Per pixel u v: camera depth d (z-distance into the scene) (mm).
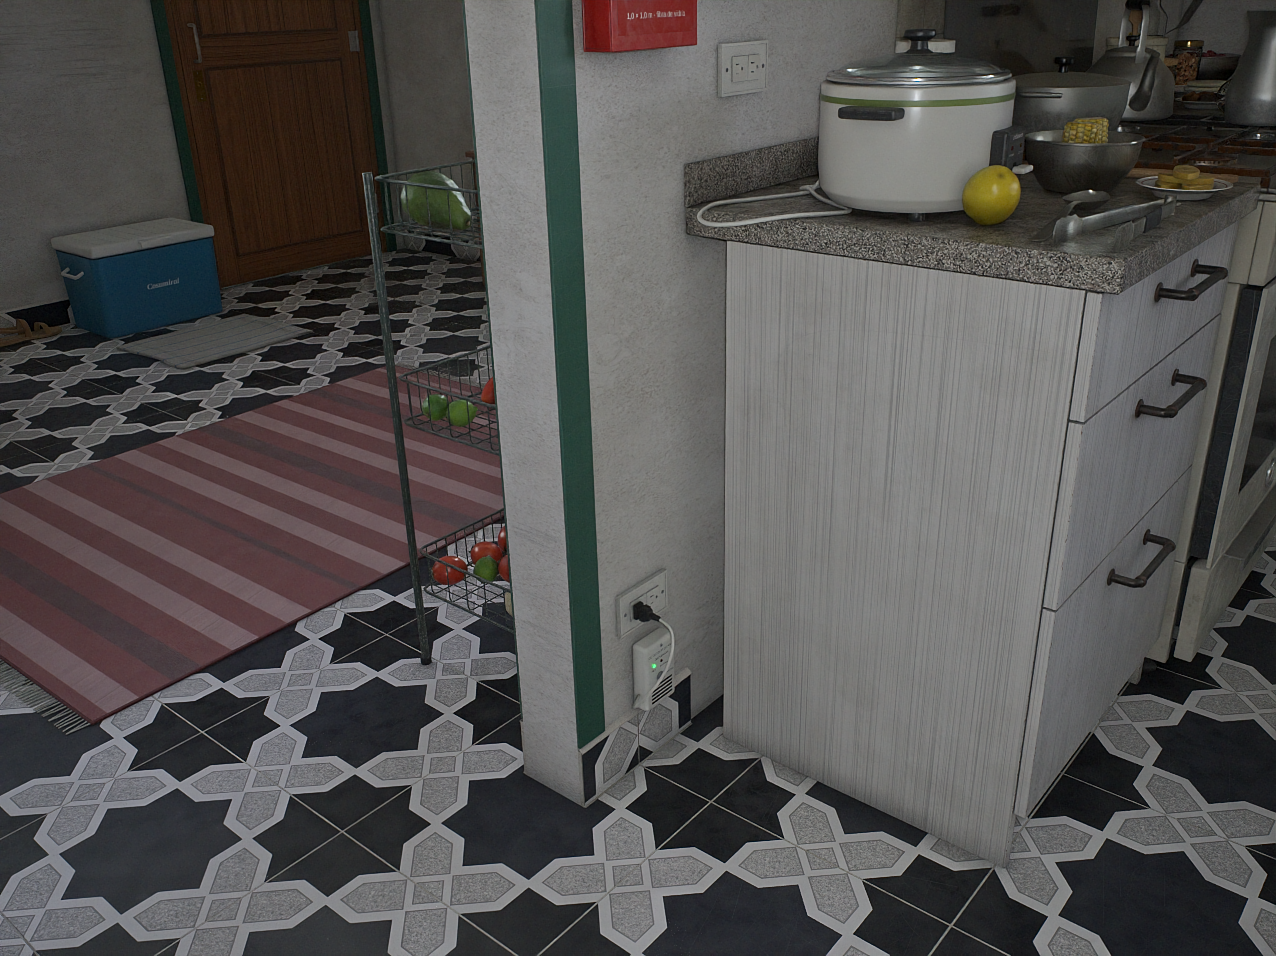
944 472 1465
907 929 1517
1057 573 1409
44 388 3755
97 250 4148
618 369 1572
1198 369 1715
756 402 1630
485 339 4154
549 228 1393
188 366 3920
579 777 1741
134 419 3453
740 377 1634
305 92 5047
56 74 4231
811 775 1808
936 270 1379
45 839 1724
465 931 1534
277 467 3054
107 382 3797
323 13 5021
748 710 1853
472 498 2834
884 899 1568
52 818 1768
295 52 4965
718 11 1552
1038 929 1511
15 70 4120
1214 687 2013
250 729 1971
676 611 1844
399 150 5482
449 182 1788
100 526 2738
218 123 4766
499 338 1523
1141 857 1630
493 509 2771
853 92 1414
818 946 1494
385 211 5535
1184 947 1477
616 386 1578
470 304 4627
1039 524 1401
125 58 4412
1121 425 1453
